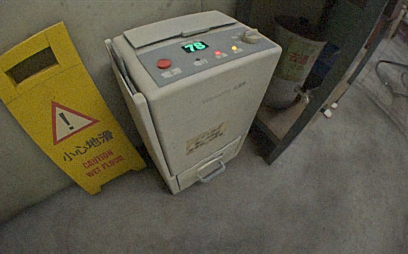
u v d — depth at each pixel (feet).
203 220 1.970
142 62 0.870
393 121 3.200
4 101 0.778
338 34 2.735
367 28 0.725
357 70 2.573
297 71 1.758
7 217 1.480
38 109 1.011
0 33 0.565
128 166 2.099
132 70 0.846
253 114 1.644
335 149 2.631
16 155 1.185
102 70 1.319
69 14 0.840
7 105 0.809
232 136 1.736
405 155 2.576
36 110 1.003
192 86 0.844
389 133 2.938
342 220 1.917
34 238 1.501
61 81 1.027
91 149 1.581
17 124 1.041
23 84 0.834
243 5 1.490
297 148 2.619
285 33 1.530
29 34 0.732
